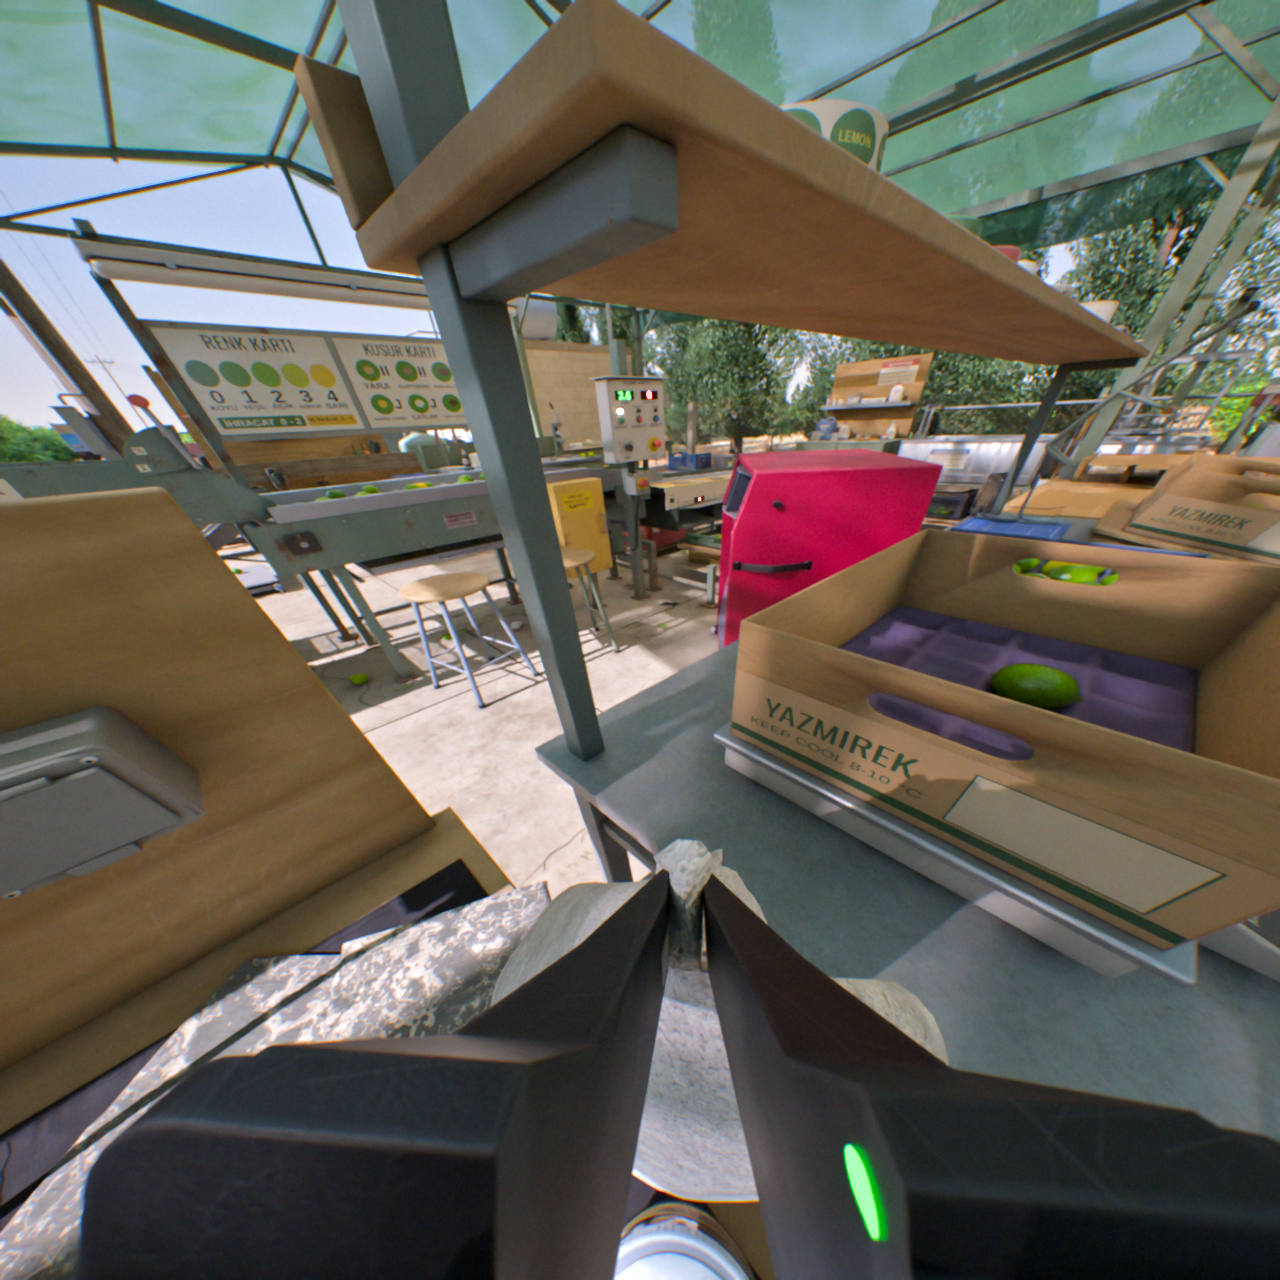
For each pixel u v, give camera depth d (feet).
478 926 1.129
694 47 7.872
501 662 6.782
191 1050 0.927
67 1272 0.685
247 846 1.049
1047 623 1.688
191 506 4.176
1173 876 0.713
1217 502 2.805
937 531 1.779
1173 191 10.044
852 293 1.093
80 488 3.659
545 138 0.437
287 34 7.948
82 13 6.881
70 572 0.668
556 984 0.190
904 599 2.021
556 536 1.058
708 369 26.490
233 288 4.205
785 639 1.019
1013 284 1.121
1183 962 0.777
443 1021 0.943
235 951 1.118
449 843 1.379
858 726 1.006
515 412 0.859
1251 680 1.098
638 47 0.371
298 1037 0.936
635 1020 0.204
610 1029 0.170
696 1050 0.318
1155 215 10.385
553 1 7.117
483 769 4.680
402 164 0.633
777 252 0.784
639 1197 0.732
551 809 4.150
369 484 6.346
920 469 3.618
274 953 1.109
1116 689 1.436
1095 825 0.756
